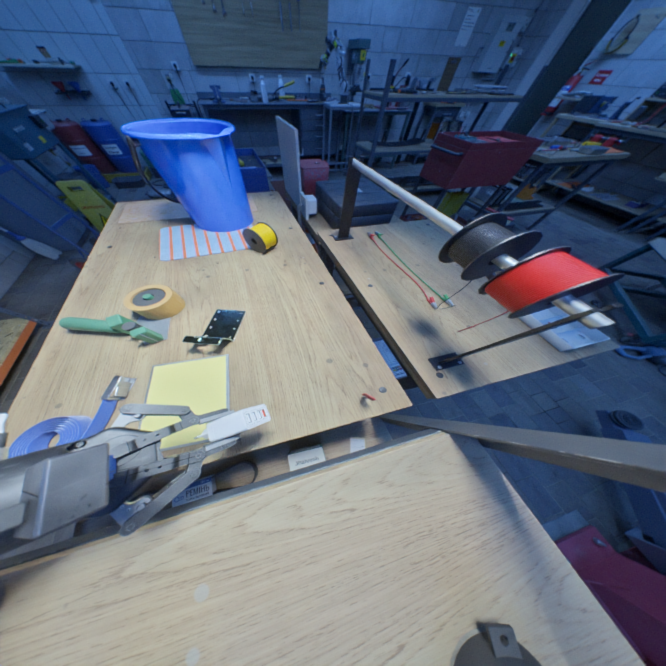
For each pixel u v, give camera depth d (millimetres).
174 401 331
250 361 381
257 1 2063
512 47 2805
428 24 2473
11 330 1193
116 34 2062
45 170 1675
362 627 166
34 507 87
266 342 408
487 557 191
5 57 2035
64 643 159
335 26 2328
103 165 2761
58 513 88
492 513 210
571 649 162
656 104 2186
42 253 1739
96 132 2452
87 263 548
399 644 162
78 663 154
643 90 2226
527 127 3719
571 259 187
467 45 2712
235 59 2359
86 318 398
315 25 2275
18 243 1740
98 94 2373
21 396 334
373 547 194
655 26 2057
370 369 377
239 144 3105
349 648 160
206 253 584
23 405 325
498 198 2007
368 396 306
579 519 842
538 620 170
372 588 179
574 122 2708
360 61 2425
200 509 213
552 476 929
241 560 187
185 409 205
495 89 2103
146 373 362
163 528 198
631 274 1670
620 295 1488
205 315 447
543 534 202
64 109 2415
